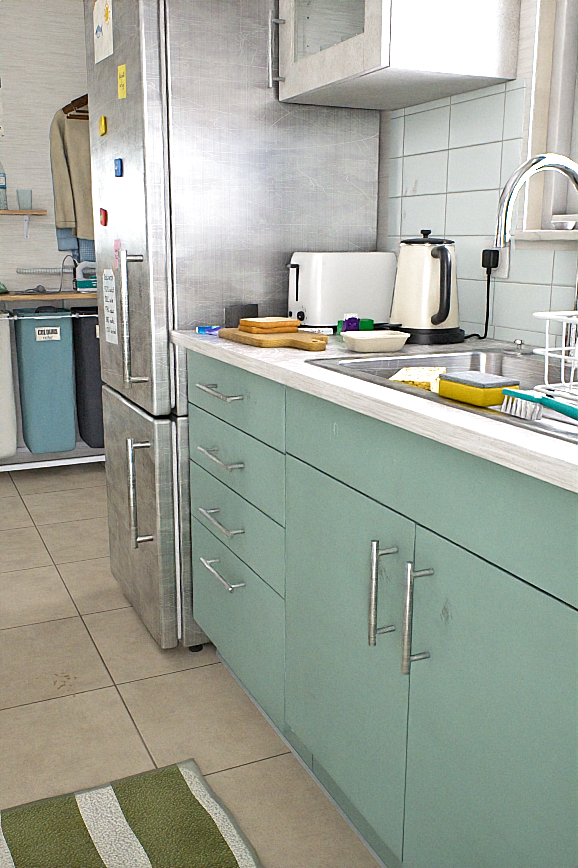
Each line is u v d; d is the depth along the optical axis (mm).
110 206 2308
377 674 1349
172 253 2048
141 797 1710
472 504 1076
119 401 2424
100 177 2383
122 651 2335
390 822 1356
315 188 2165
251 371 1614
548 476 884
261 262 2144
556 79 1726
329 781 1713
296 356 1618
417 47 1655
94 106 2370
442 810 1209
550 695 973
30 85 3969
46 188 4093
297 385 1430
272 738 1930
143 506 2280
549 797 992
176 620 2255
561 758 966
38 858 1546
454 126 1966
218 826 1625
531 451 905
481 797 1118
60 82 4022
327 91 1915
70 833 1609
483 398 1112
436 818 1226
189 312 2091
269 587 1740
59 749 1886
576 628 924
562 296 1698
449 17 1671
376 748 1376
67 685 2156
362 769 1429
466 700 1129
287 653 1684
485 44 1717
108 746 1898
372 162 2218
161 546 2190
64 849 1569
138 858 1547
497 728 1072
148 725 1980
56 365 3932
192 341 1924
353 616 1407
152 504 2191
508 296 1847
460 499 1099
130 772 1805
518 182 1385
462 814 1163
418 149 2106
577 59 1719
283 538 1649
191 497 2177
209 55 1982
